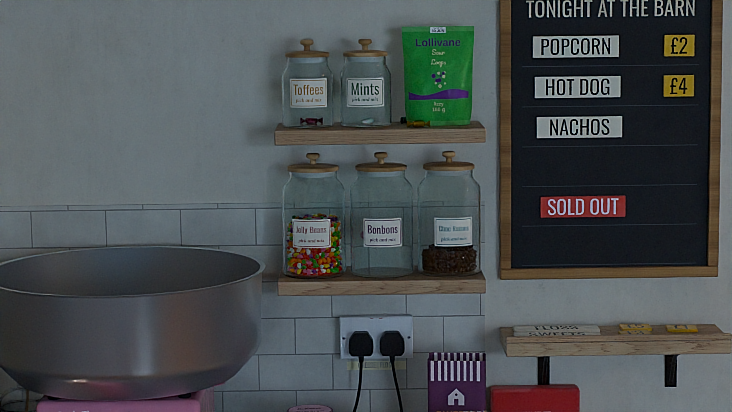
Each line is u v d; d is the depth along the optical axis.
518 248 3.268
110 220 3.258
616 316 3.301
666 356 3.307
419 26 3.140
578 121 3.227
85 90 3.230
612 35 3.211
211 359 2.804
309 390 3.309
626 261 3.273
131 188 3.258
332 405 3.314
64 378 2.752
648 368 3.316
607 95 3.221
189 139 3.245
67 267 3.164
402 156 3.253
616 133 3.231
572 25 3.207
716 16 3.197
